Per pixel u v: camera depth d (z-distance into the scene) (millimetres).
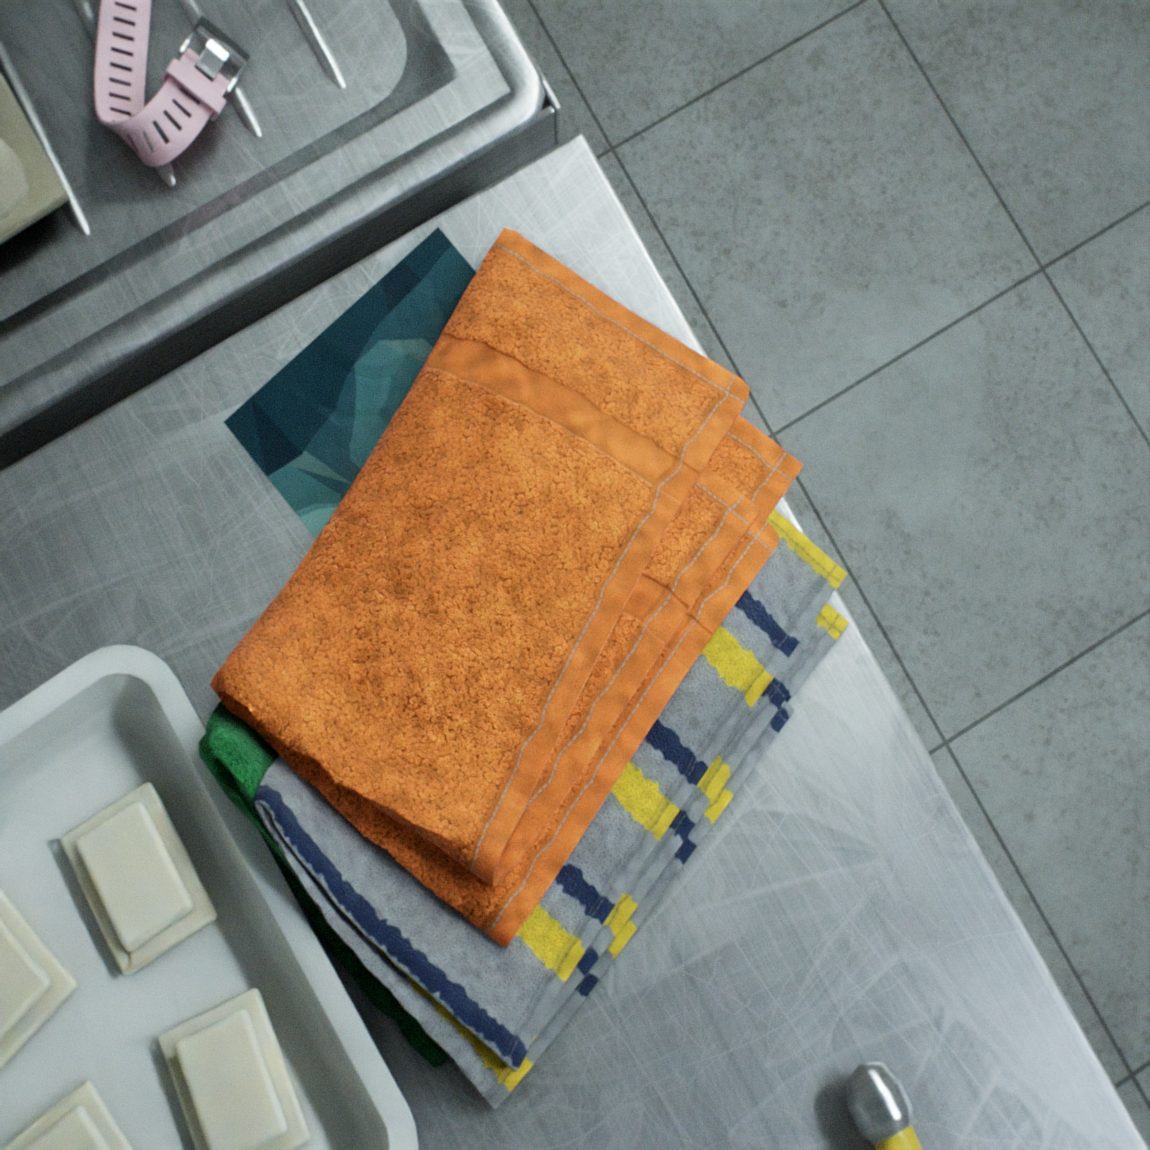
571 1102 806
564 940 809
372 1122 797
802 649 846
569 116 1905
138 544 861
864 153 1895
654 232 1877
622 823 815
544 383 846
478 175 933
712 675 826
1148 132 1899
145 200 917
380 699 805
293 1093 799
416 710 804
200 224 907
